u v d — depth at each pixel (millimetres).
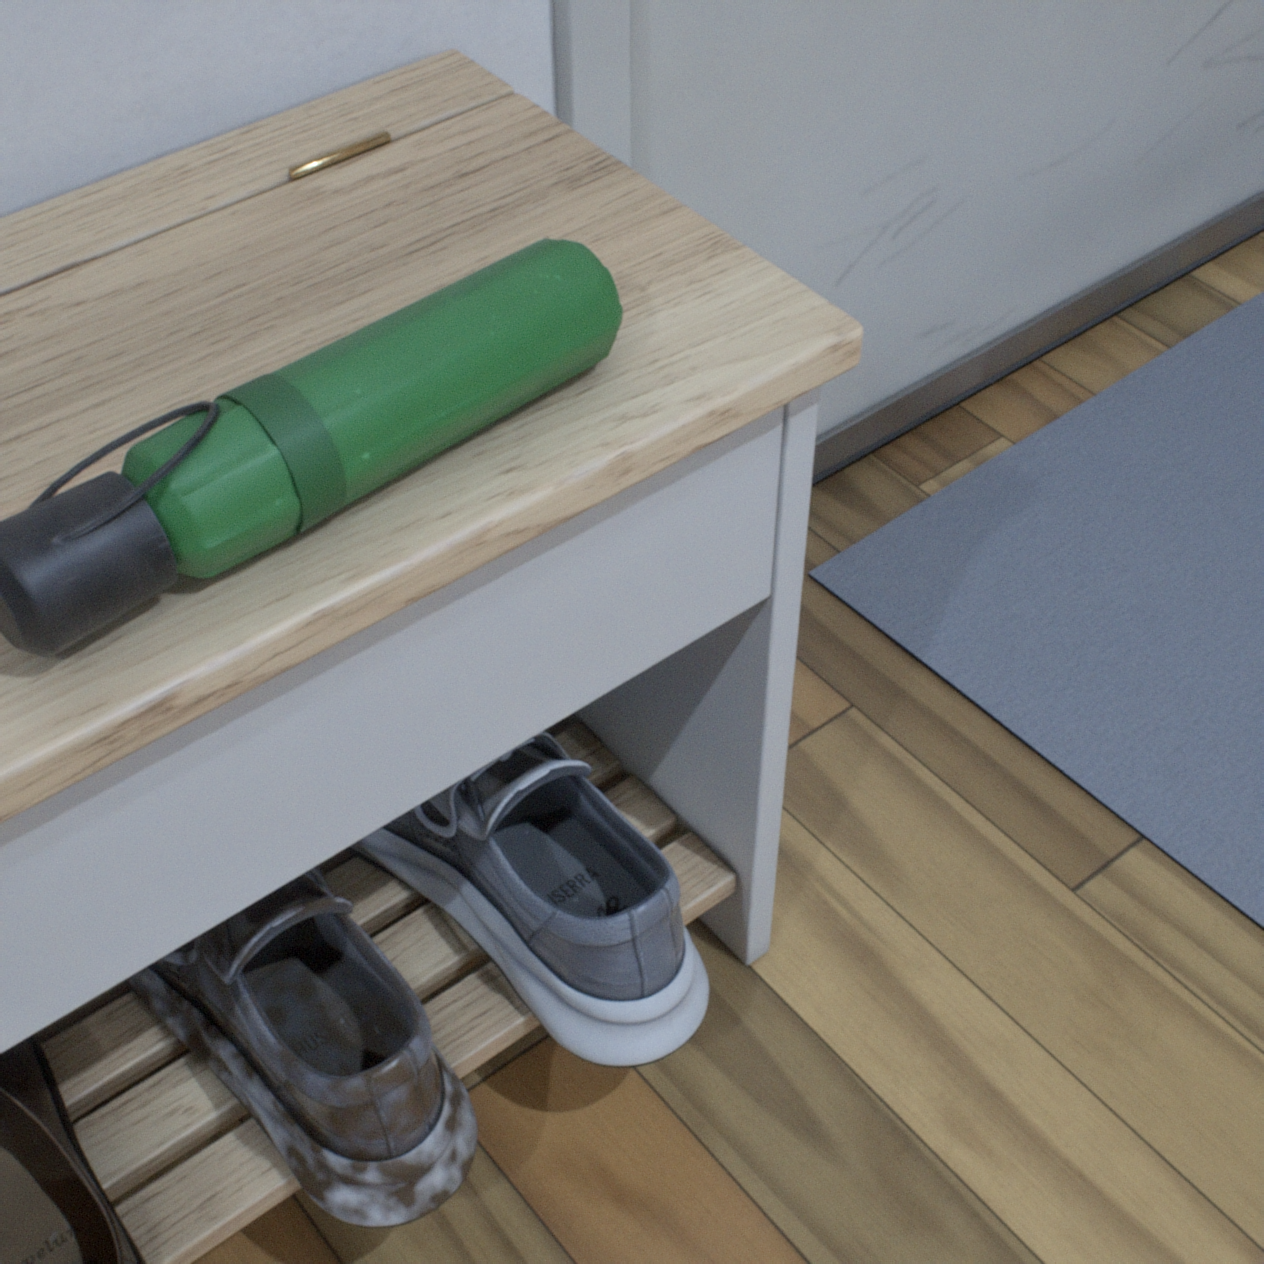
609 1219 907
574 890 910
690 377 667
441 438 614
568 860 924
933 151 1166
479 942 924
